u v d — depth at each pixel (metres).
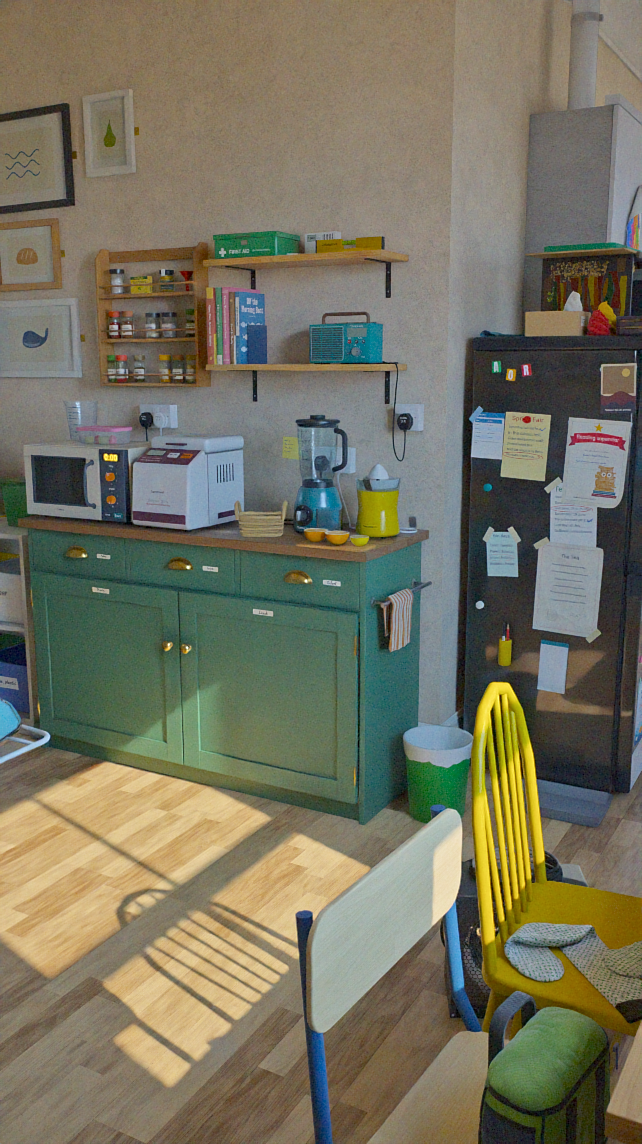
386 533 3.194
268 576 3.193
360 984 1.276
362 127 3.233
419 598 3.399
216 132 3.492
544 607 3.335
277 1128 1.931
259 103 3.393
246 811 3.295
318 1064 1.208
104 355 3.835
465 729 3.560
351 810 3.229
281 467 3.613
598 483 3.174
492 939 1.657
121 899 2.756
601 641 3.264
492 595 3.418
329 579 3.087
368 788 3.192
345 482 3.498
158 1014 2.270
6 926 2.625
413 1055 2.134
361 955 1.270
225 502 3.454
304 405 3.521
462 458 3.437
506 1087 1.185
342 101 3.250
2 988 2.365
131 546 3.444
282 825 3.194
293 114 3.341
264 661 3.248
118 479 3.431
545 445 3.236
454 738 3.303
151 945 2.538
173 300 3.706
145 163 3.656
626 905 1.873
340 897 1.215
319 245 3.191
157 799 3.386
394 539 3.195
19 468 4.235
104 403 3.951
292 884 2.834
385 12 3.129
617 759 3.312
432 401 3.288
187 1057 2.129
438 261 3.193
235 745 3.369
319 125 3.303
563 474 3.225
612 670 3.264
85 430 3.601
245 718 3.327
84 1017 2.260
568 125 3.617
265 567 3.193
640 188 3.844
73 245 3.883
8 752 3.797
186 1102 2.000
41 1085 2.048
